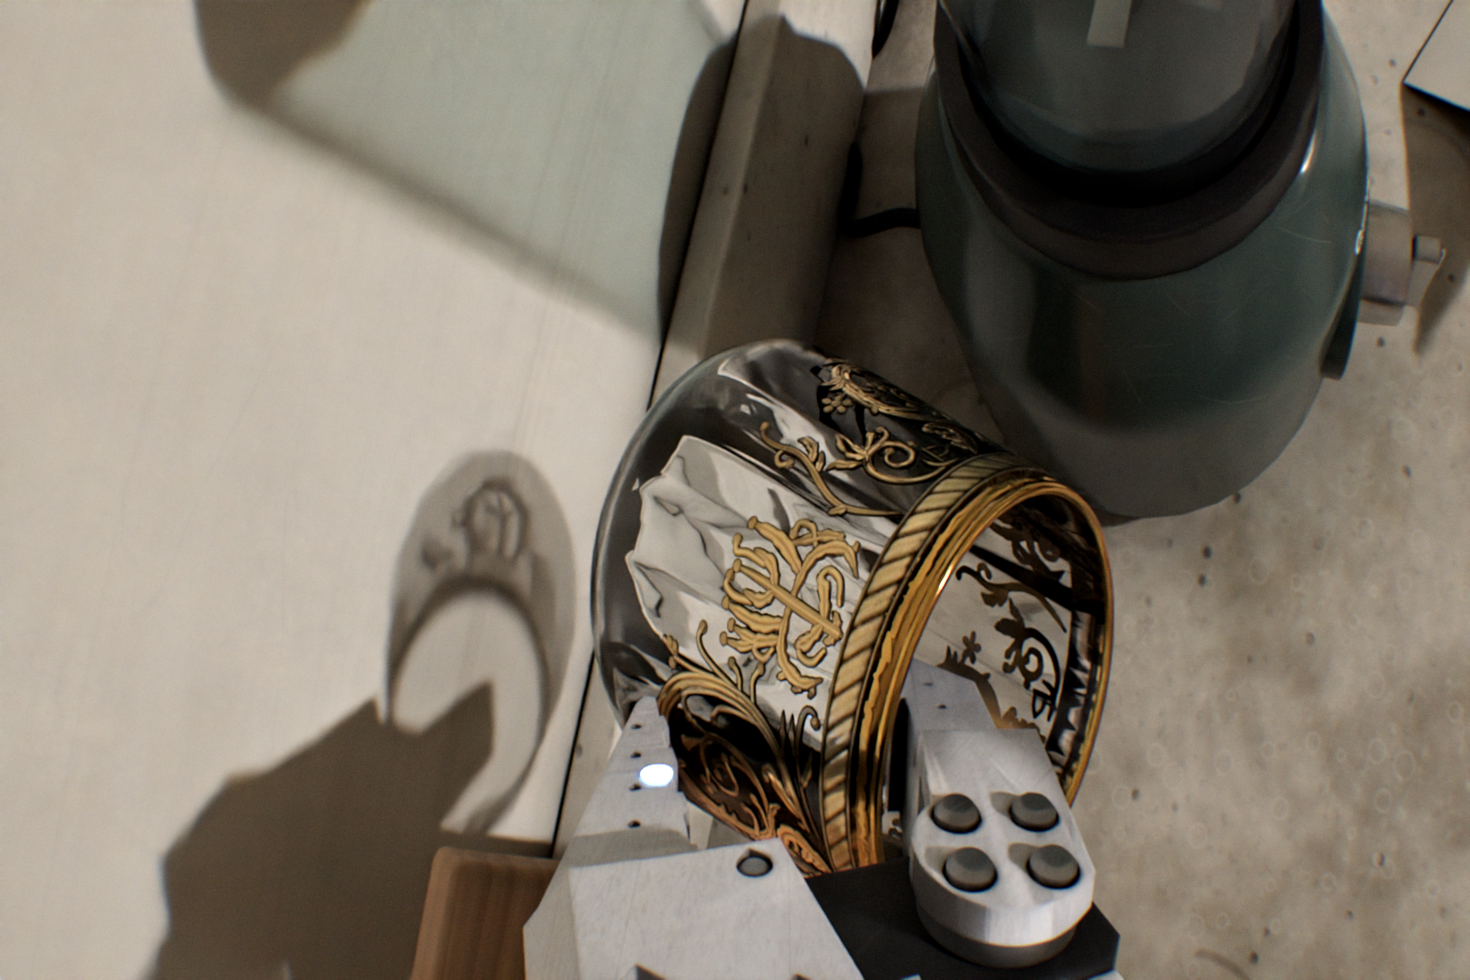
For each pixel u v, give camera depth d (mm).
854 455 160
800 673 149
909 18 476
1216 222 229
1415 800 309
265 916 238
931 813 111
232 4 194
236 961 229
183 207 192
